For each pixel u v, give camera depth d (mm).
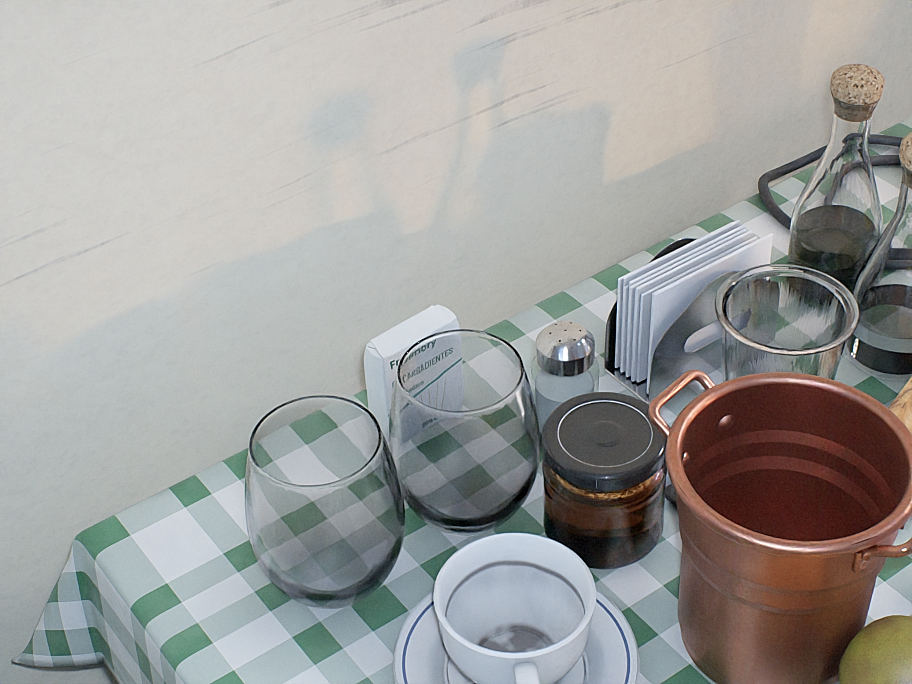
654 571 857
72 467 987
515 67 1034
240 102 913
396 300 1086
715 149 1214
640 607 838
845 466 788
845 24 1229
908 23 1281
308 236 1004
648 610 836
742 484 814
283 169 961
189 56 874
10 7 792
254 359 1034
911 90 1338
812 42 1216
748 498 822
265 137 939
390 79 974
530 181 1104
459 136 1037
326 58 934
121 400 982
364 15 934
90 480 1002
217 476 929
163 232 930
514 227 1120
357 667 814
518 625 810
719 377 979
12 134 832
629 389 972
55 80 831
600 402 844
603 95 1102
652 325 928
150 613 849
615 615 813
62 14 812
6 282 881
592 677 790
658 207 1210
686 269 944
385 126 993
